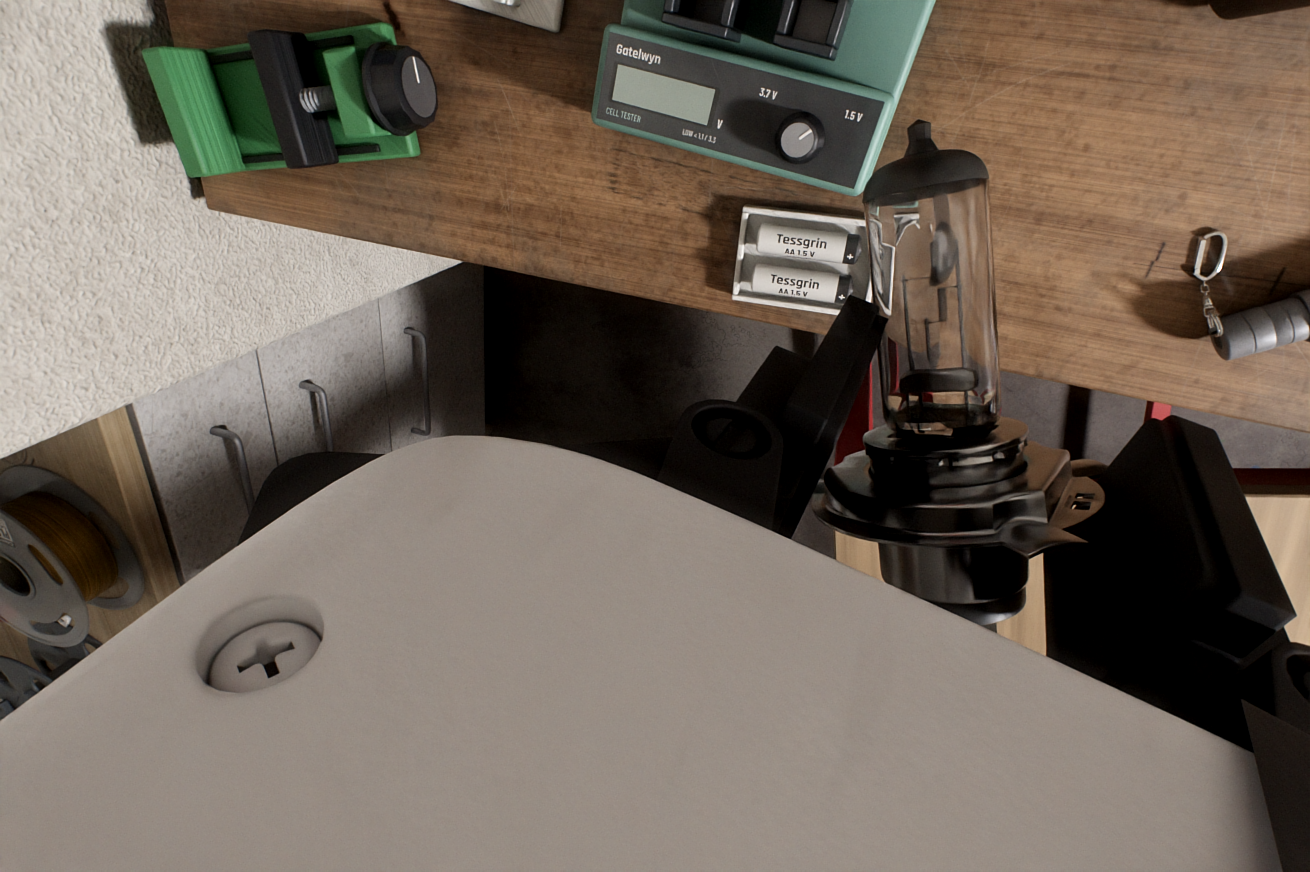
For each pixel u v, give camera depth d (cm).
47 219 37.0
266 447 88.6
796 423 7.8
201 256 46.6
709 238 35.5
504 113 35.6
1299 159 27.3
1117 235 30.3
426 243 40.4
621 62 28.8
